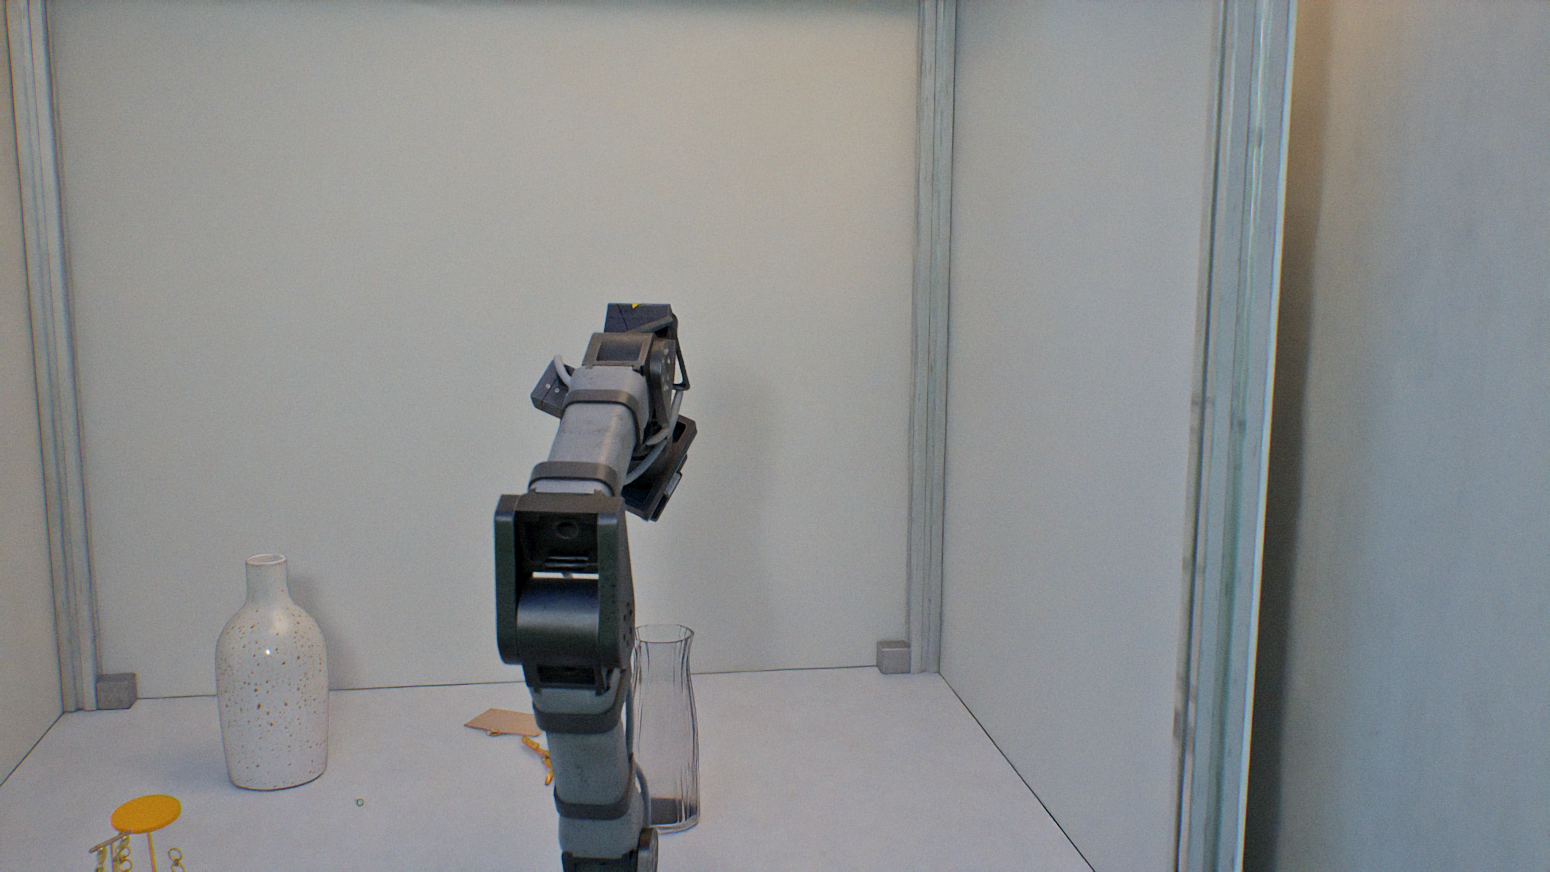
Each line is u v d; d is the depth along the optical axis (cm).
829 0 191.9
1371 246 116.4
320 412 191.8
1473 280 103.3
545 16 187.2
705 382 198.3
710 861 150.3
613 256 193.7
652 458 129.1
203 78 182.7
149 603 192.9
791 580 204.8
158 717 188.3
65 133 181.5
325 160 186.5
